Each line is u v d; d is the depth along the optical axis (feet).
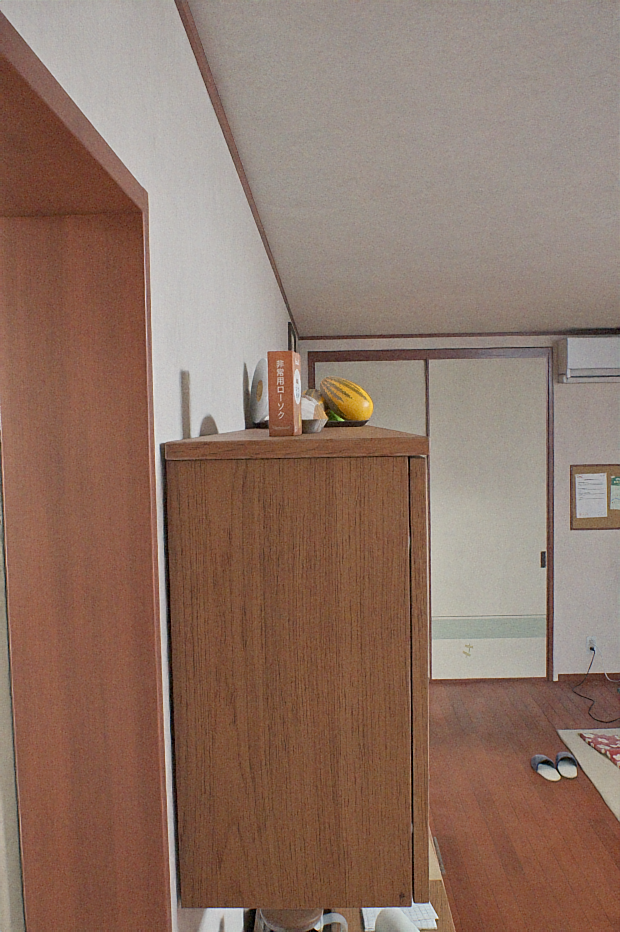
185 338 3.493
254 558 2.944
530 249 9.018
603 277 10.955
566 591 18.534
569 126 5.116
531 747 14.935
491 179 6.285
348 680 2.961
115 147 2.343
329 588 2.944
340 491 2.924
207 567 2.950
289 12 3.601
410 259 9.509
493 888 10.439
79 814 2.639
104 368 2.557
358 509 2.926
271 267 9.359
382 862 2.996
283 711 2.973
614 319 15.980
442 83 4.424
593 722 16.055
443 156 5.704
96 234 2.535
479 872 10.828
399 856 2.993
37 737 2.628
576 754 14.466
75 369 2.560
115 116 2.345
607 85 4.460
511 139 5.358
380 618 2.946
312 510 2.930
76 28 1.968
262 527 2.937
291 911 4.040
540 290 12.064
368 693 2.962
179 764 2.993
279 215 7.315
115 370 2.557
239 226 5.835
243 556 2.945
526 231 8.116
